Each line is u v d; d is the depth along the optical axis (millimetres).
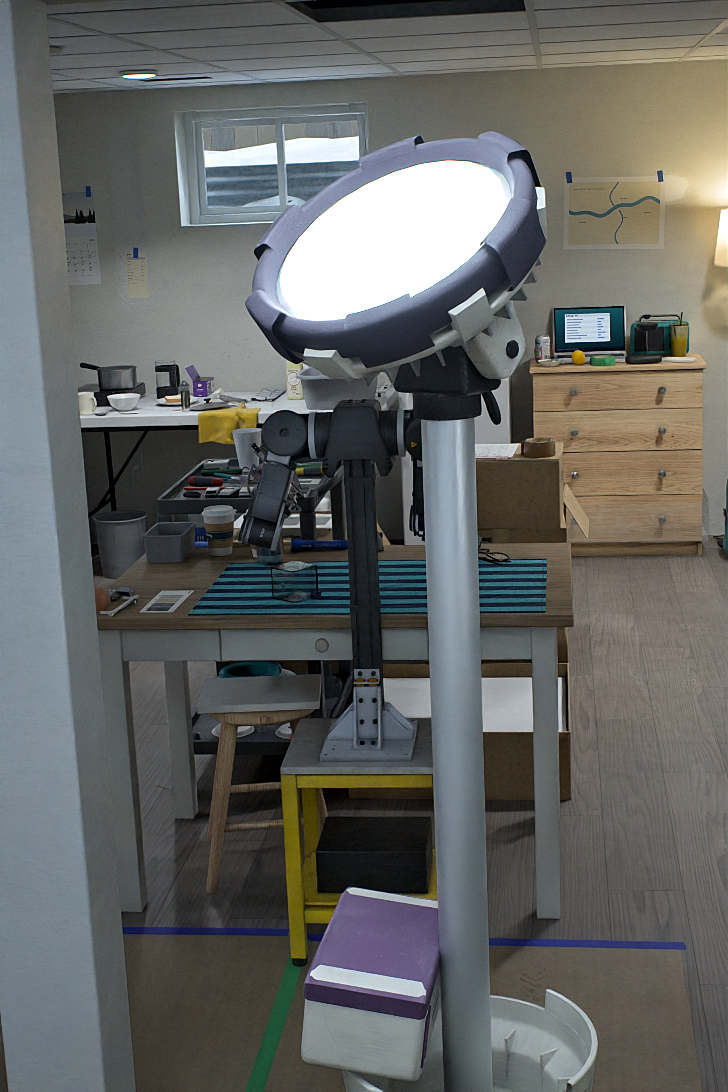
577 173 7122
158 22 4293
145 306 7500
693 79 6971
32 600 2306
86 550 2420
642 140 7055
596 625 6041
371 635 3493
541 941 3593
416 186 1011
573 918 3698
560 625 3497
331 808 4405
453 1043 1138
